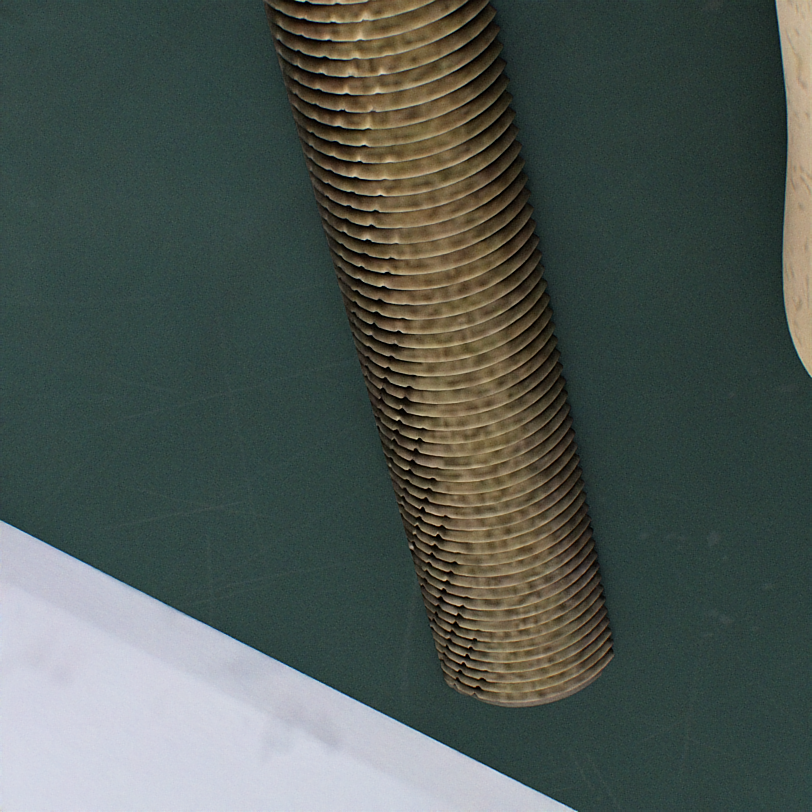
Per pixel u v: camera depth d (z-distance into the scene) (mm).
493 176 239
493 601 283
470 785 63
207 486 277
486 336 252
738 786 323
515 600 282
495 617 285
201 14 230
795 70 214
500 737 313
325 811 57
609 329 261
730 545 287
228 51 233
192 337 260
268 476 276
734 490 281
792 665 304
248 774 57
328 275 254
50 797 52
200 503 279
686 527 285
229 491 277
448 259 243
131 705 57
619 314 260
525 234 248
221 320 258
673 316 260
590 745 315
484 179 238
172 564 286
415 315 248
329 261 253
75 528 281
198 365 263
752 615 297
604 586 292
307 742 60
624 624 297
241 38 232
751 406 271
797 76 214
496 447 263
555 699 298
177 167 243
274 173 244
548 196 248
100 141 240
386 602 292
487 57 231
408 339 252
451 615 289
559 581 283
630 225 251
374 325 253
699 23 233
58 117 238
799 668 305
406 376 257
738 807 326
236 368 263
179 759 56
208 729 58
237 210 247
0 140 240
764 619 298
